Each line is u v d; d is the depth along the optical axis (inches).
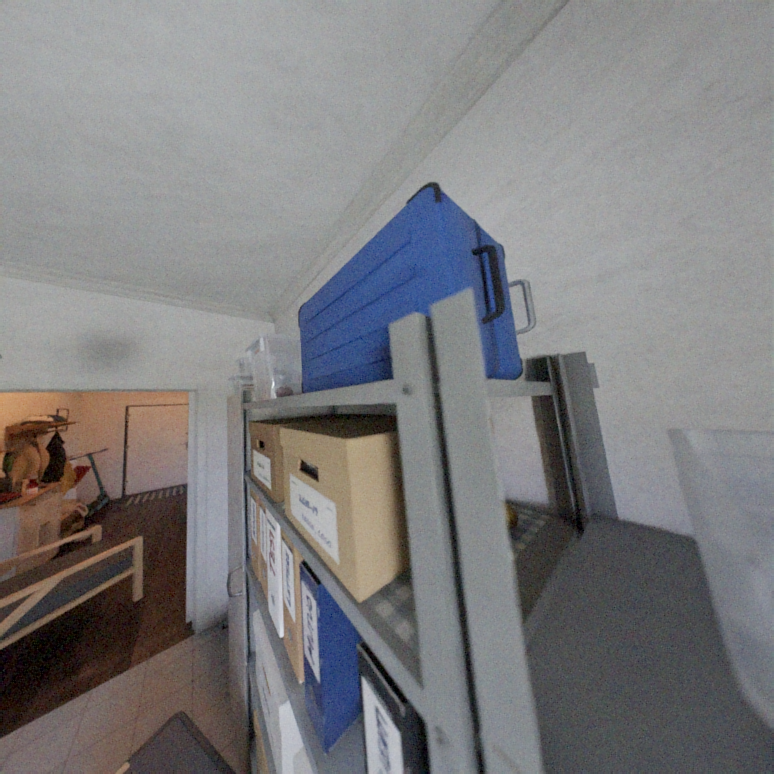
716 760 4.97
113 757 36.71
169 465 169.18
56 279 50.03
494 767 5.31
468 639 6.65
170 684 46.19
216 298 64.95
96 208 34.97
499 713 5.24
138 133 25.87
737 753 5.05
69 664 50.84
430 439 6.87
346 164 30.30
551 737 5.42
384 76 22.29
